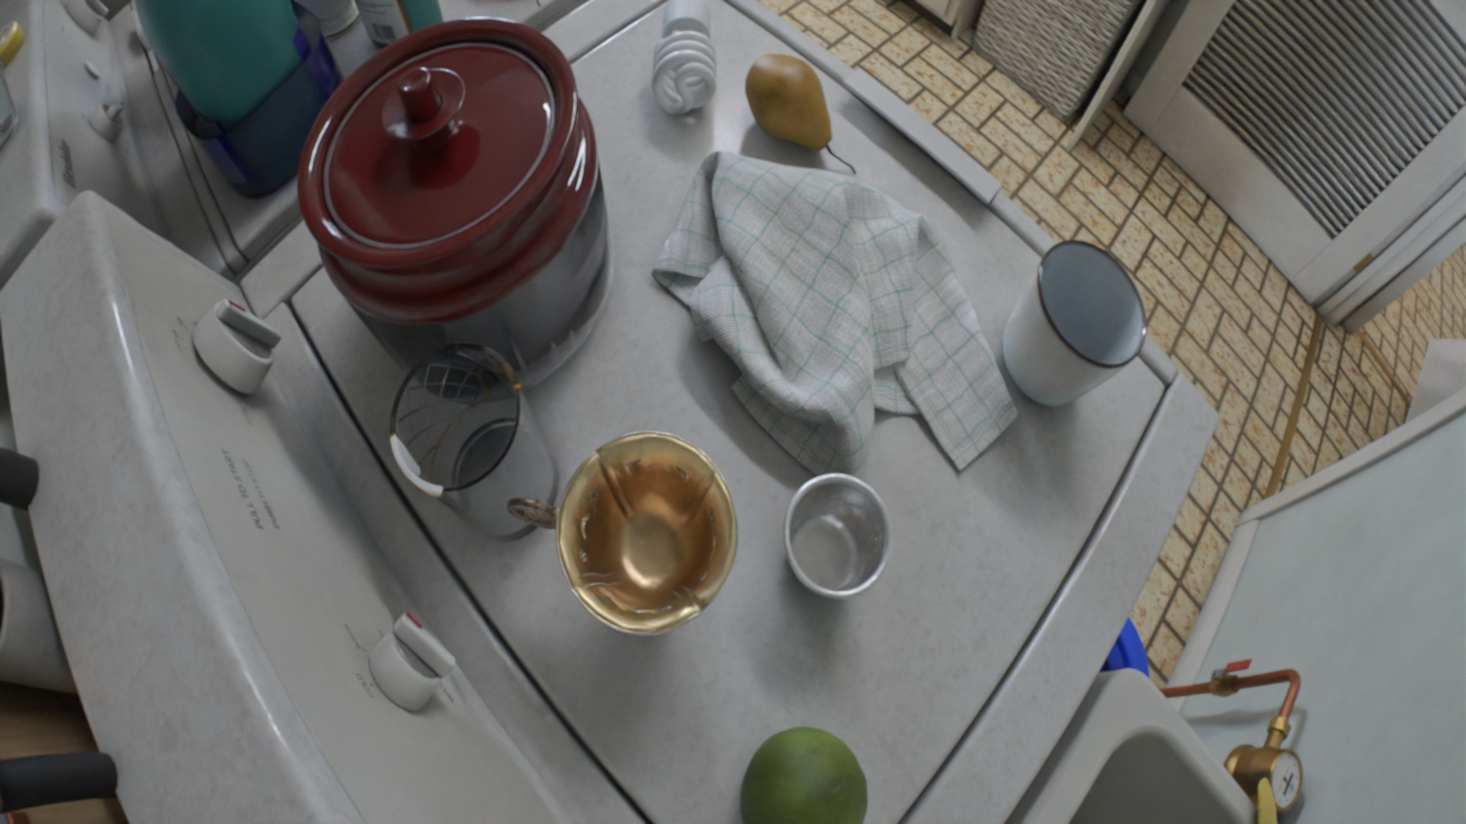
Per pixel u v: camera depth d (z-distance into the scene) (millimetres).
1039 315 384
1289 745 764
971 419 438
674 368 450
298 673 238
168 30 332
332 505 375
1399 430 879
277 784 197
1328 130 1355
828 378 410
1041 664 387
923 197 511
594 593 318
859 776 311
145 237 345
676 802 356
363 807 214
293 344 446
